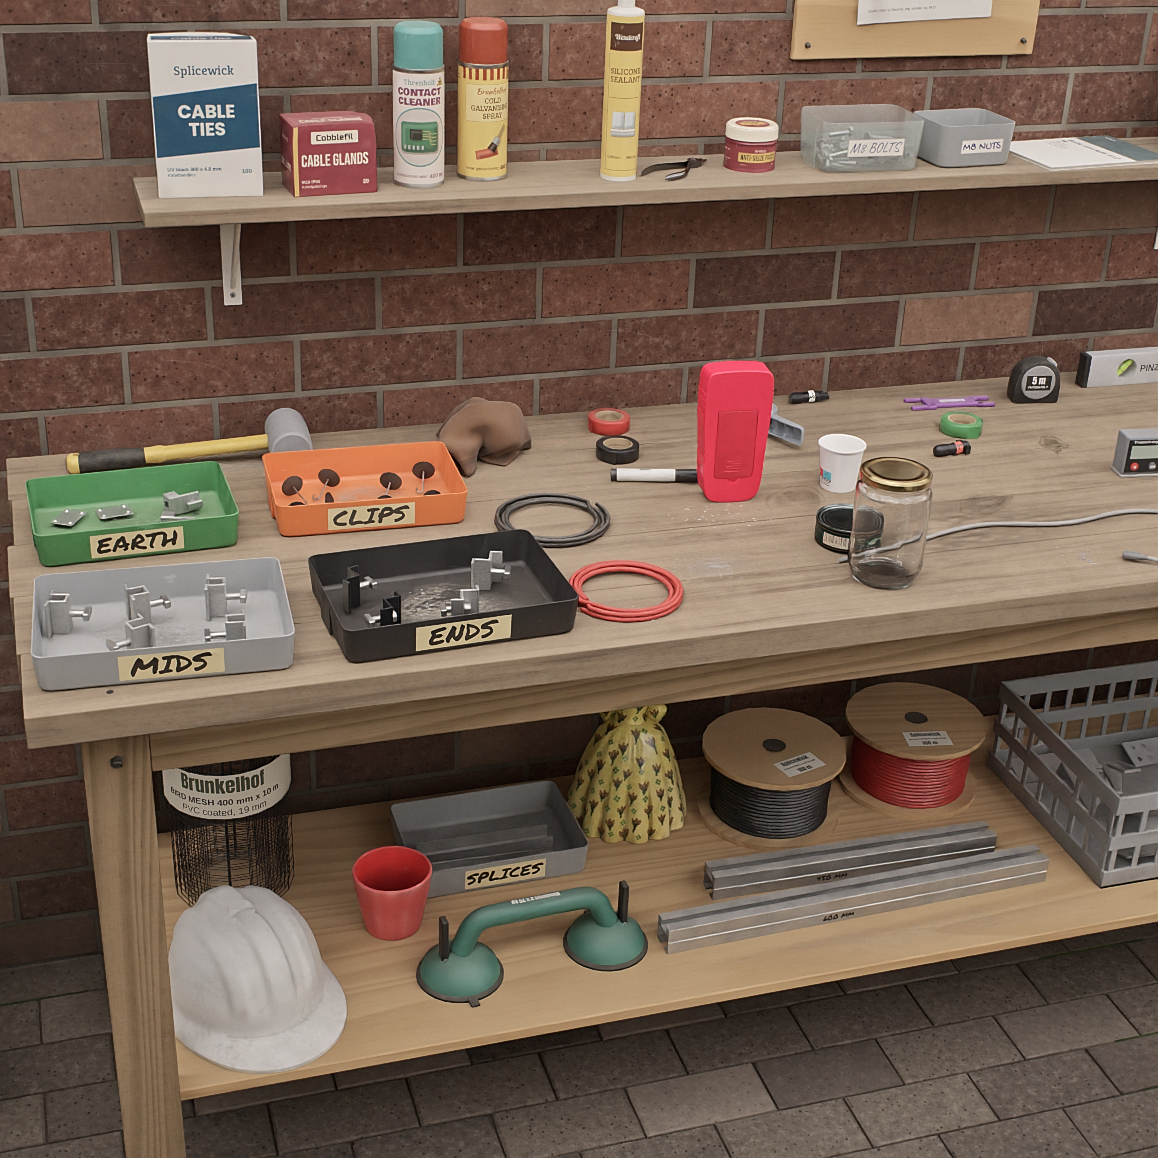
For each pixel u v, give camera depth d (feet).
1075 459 8.111
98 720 5.900
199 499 7.225
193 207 7.058
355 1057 7.258
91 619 6.416
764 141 7.825
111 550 6.821
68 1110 8.178
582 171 7.794
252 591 6.631
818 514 7.235
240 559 6.577
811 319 8.724
